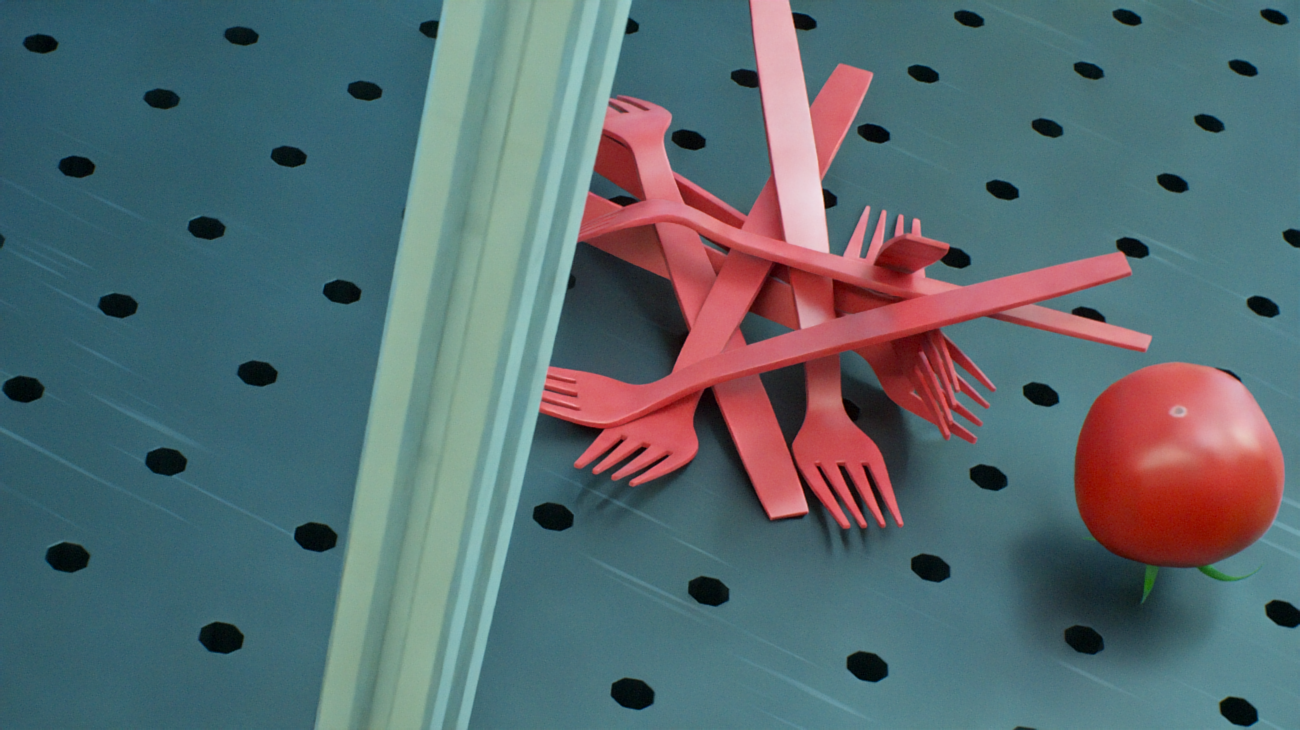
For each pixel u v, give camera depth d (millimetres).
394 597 463
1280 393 965
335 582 811
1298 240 1049
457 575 449
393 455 441
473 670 480
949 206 1013
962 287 888
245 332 888
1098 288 992
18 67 973
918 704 817
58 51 985
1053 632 851
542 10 388
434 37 1048
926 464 900
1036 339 962
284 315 898
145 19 1010
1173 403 841
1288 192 1064
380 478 445
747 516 866
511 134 400
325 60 1010
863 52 1081
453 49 398
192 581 800
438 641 457
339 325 899
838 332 883
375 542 452
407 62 1019
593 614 821
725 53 1062
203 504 825
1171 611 868
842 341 878
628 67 1043
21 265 892
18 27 992
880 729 806
